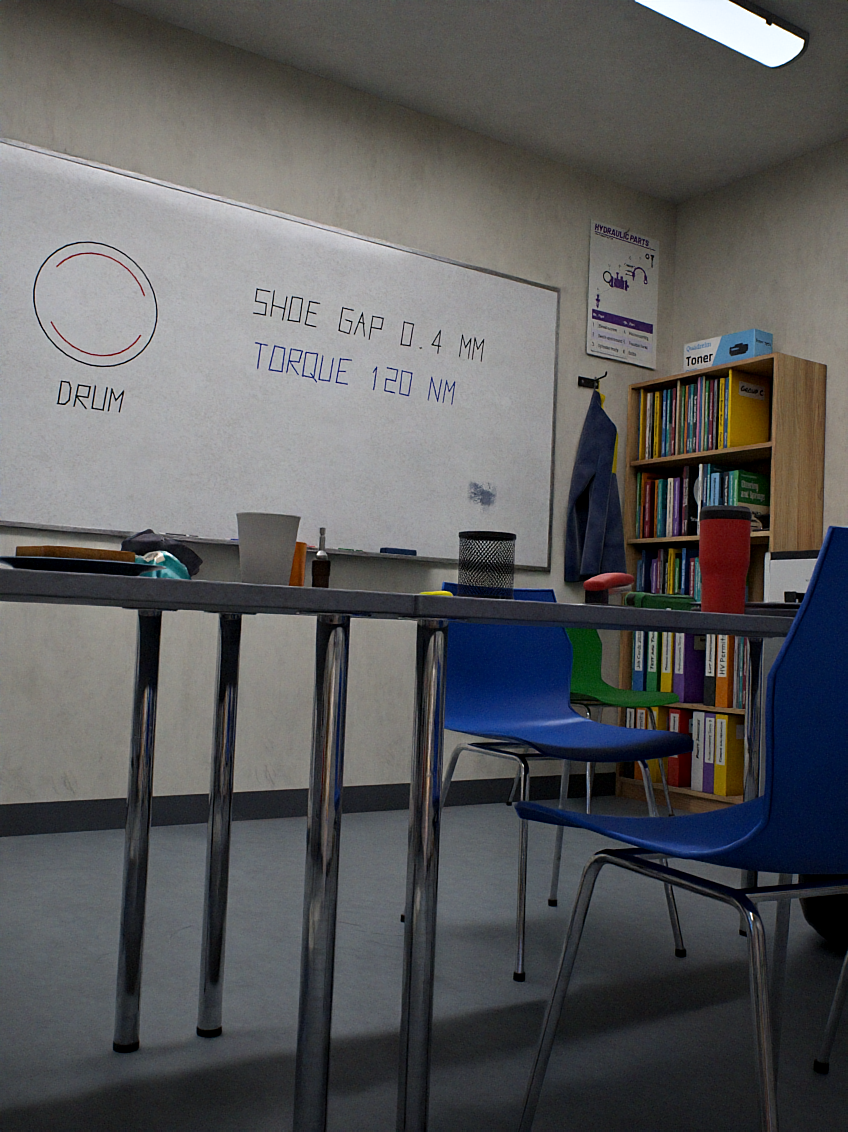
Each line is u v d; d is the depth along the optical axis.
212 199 3.802
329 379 4.047
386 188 4.221
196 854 3.249
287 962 2.252
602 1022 1.979
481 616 1.338
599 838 3.776
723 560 1.747
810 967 2.370
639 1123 1.574
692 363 4.686
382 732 4.159
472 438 4.409
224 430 3.810
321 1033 1.260
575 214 4.764
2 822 3.385
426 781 1.353
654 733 2.513
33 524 3.438
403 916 2.590
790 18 3.561
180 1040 1.812
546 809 1.331
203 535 3.758
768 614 1.815
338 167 4.104
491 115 4.317
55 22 3.528
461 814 4.150
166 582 1.116
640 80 3.998
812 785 1.069
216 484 3.789
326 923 1.267
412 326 4.258
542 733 2.646
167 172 3.729
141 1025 1.871
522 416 4.556
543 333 4.629
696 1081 1.732
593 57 3.852
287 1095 1.618
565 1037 1.898
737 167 4.697
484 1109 1.599
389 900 2.798
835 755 1.069
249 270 3.876
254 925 2.516
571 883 3.075
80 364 3.536
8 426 3.407
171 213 3.719
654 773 4.614
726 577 1.749
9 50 3.446
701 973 2.295
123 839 3.423
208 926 1.841
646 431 4.815
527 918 2.678
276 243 3.938
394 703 4.192
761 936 1.100
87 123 3.579
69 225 3.525
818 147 4.476
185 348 3.736
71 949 2.279
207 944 1.839
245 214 3.872
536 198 4.642
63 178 3.518
